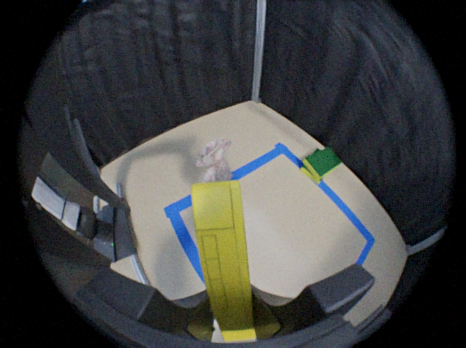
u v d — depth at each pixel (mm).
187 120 611
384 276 128
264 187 403
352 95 315
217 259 61
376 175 339
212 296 53
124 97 365
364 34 141
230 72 576
